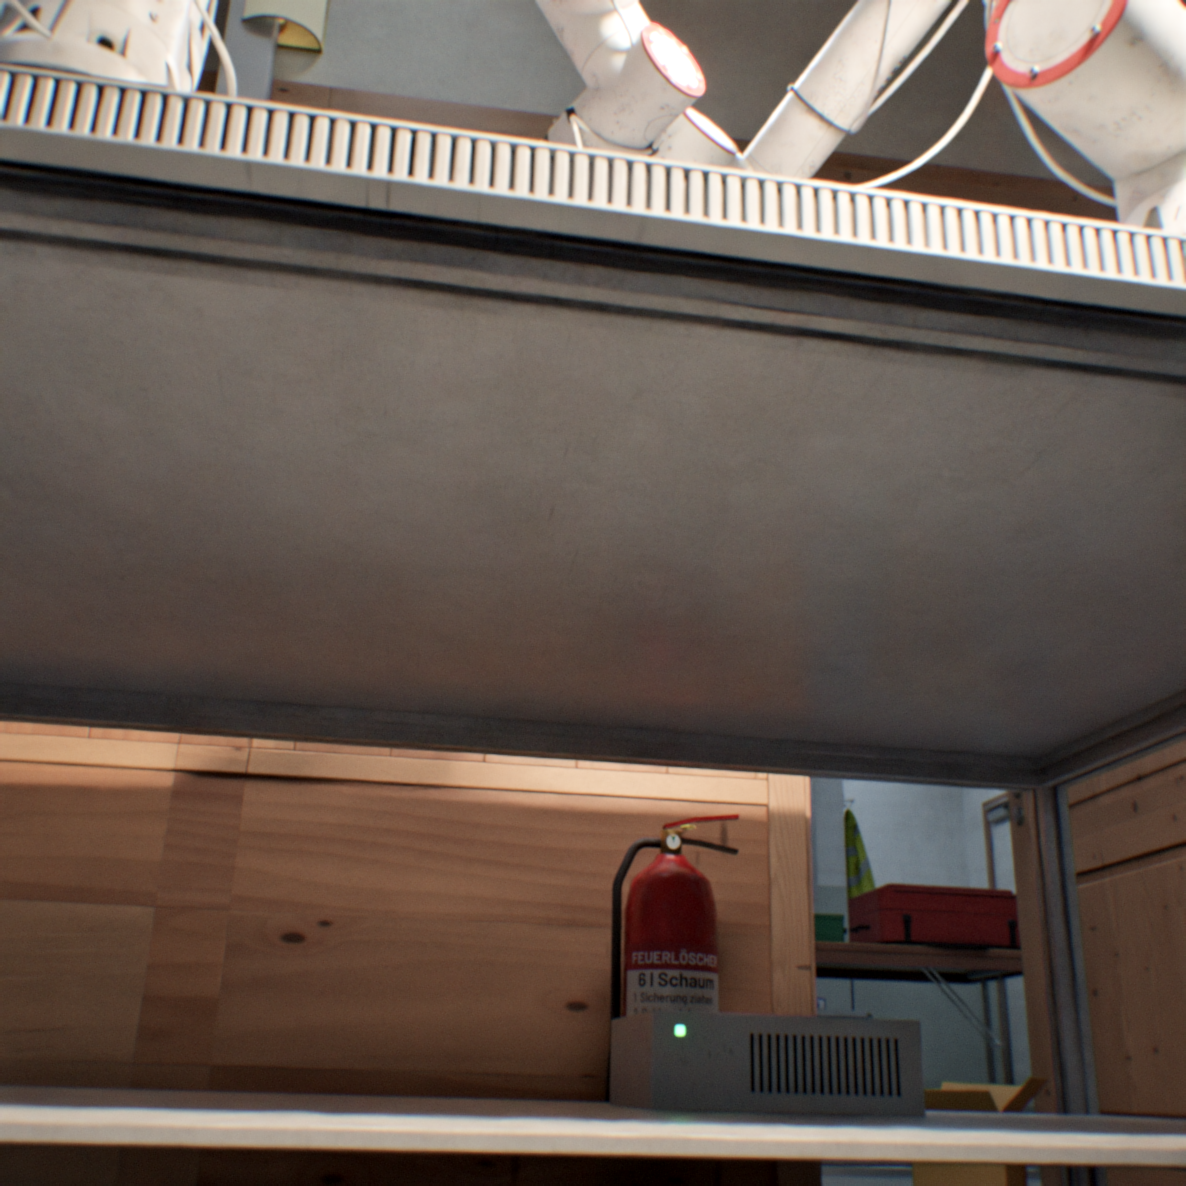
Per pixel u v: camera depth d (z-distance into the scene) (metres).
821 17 2.977
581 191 0.797
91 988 2.038
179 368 1.024
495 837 2.217
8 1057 1.987
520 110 2.756
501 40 2.813
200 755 2.181
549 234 0.830
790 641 1.608
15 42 0.798
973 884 9.232
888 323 0.853
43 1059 1.994
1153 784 2.902
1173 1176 2.699
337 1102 1.266
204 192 0.795
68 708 1.879
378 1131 0.676
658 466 1.163
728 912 2.233
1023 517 1.244
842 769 2.059
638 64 1.155
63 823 2.118
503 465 1.170
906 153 2.876
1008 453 1.121
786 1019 1.428
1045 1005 3.288
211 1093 1.581
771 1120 1.057
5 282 0.919
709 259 0.845
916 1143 0.722
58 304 0.943
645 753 2.010
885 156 2.864
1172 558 1.328
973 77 2.985
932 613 1.500
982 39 3.030
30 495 1.260
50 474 1.214
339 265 0.808
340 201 0.794
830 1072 1.416
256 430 1.120
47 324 0.969
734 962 2.205
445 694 1.872
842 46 1.348
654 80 1.154
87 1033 2.015
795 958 2.208
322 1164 2.003
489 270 0.812
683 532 1.301
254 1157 1.992
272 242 0.792
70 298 0.936
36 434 1.138
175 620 1.598
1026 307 0.881
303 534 1.332
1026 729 1.963
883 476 1.170
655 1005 1.998
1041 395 1.027
